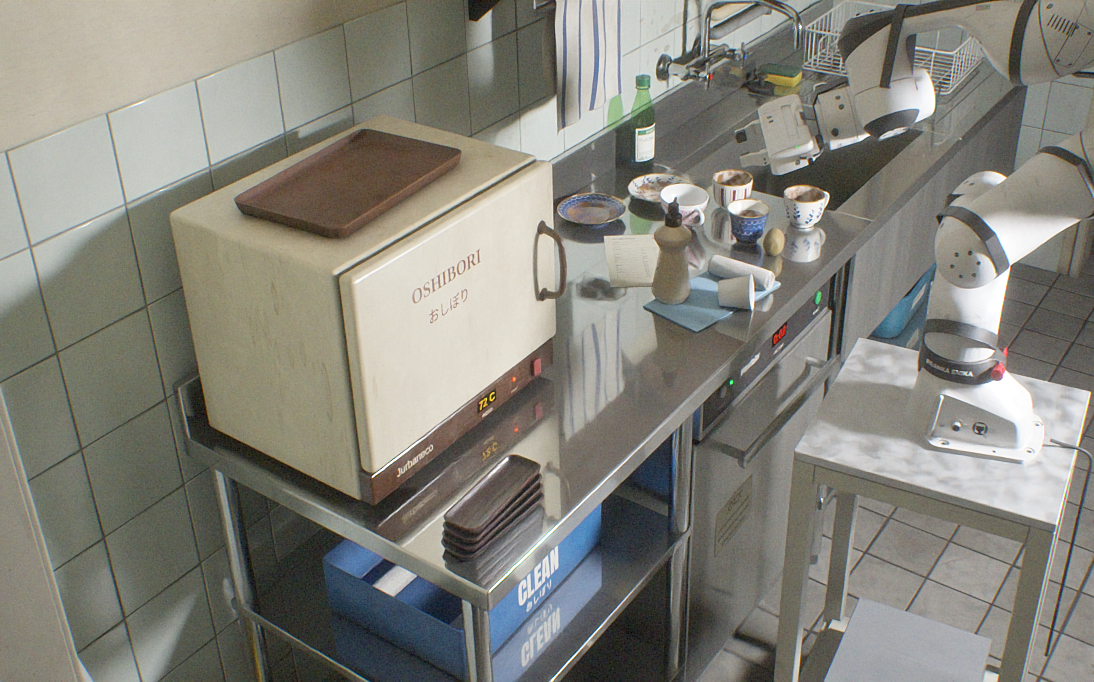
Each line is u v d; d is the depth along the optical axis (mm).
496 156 1848
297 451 1758
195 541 1987
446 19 2157
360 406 1623
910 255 2793
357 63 2002
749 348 2101
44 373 1660
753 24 3174
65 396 1698
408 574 2041
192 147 1767
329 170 1807
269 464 1824
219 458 1850
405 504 1736
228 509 1934
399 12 2053
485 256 1755
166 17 1675
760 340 2133
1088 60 1699
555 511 1715
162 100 1701
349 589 1952
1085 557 2905
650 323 2150
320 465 1737
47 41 1538
